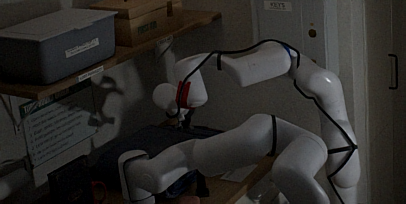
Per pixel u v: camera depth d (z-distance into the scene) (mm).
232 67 1861
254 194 2146
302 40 2131
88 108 2123
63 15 1889
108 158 2095
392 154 2739
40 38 1654
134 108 2336
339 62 2205
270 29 2178
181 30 2171
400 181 2871
